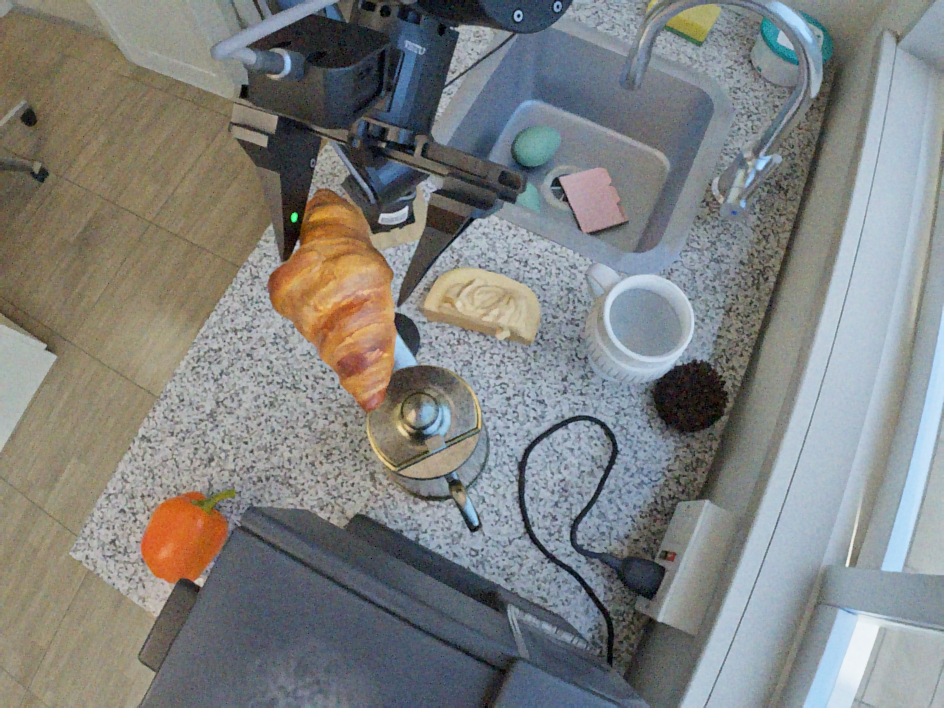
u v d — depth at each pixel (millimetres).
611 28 753
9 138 1781
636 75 573
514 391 605
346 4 1929
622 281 504
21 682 1287
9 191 1715
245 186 1705
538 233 656
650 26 509
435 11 240
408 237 644
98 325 1575
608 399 603
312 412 598
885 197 506
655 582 477
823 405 447
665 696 450
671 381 569
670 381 570
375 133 287
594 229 812
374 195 540
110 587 1368
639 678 520
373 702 246
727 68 736
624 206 832
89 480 1447
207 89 1815
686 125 783
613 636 531
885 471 425
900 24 578
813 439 439
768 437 511
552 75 827
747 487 505
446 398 425
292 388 605
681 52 742
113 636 1333
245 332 623
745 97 721
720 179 662
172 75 1832
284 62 181
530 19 215
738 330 626
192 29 1500
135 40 1724
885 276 481
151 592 543
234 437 589
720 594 414
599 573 552
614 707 236
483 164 289
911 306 475
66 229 1668
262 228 1663
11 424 1470
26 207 1695
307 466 581
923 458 400
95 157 1746
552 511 570
